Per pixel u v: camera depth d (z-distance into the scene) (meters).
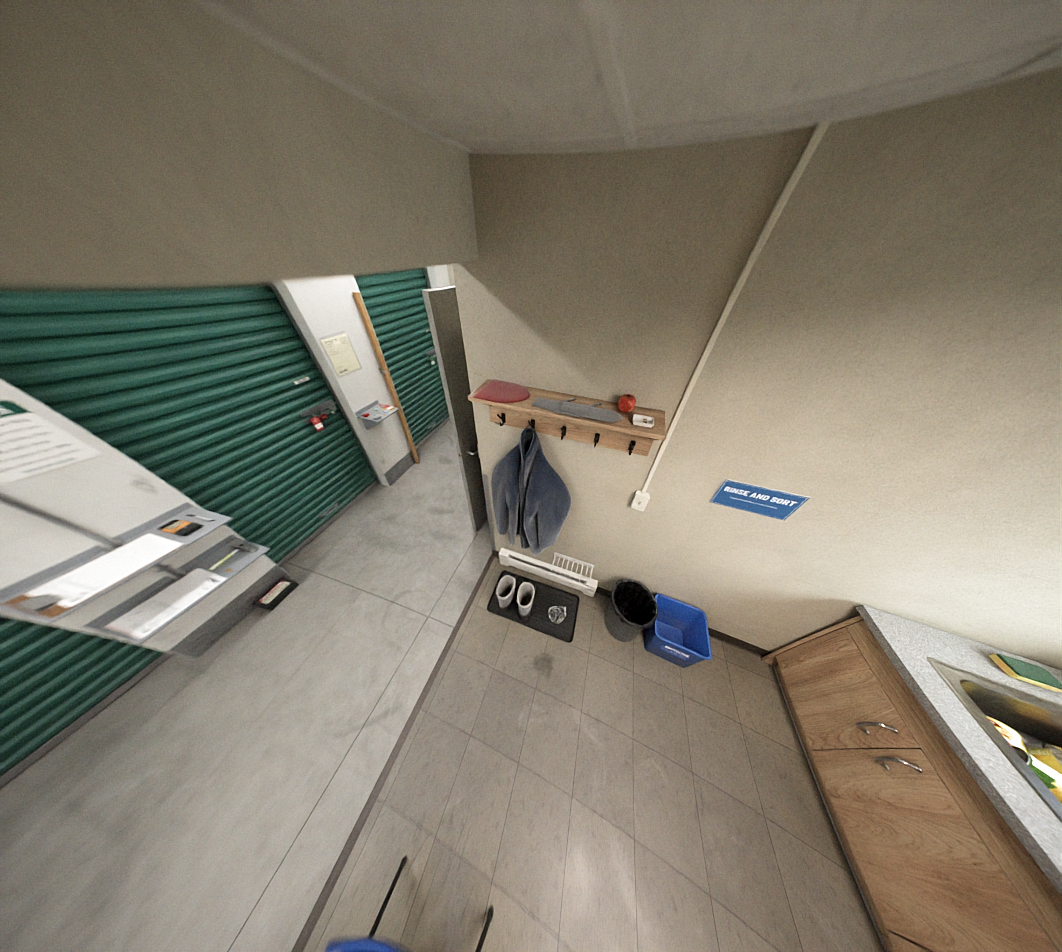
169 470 1.687
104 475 1.430
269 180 0.466
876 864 1.321
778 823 1.515
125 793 1.576
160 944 1.325
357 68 0.467
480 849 1.399
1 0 0.322
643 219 0.816
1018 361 0.804
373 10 0.340
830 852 1.485
